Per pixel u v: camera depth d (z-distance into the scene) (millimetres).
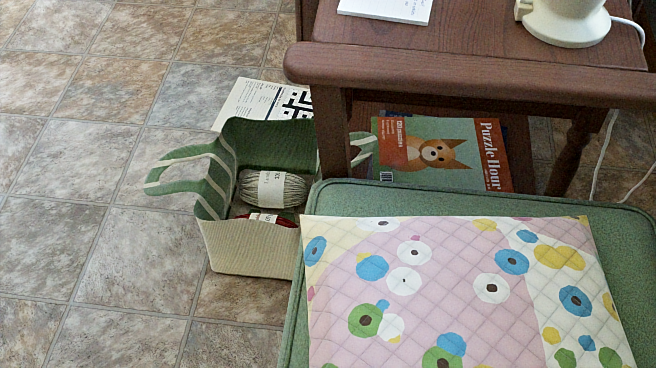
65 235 1402
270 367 1209
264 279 1331
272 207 1422
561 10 852
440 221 761
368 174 1280
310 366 672
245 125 1398
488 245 723
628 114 1639
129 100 1676
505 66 802
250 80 1717
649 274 826
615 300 798
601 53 863
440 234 736
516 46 872
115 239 1396
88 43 1830
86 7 1942
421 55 816
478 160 1297
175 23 1886
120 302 1297
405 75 793
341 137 902
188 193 1477
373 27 898
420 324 646
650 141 1578
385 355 628
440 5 932
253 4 1944
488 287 677
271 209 1447
